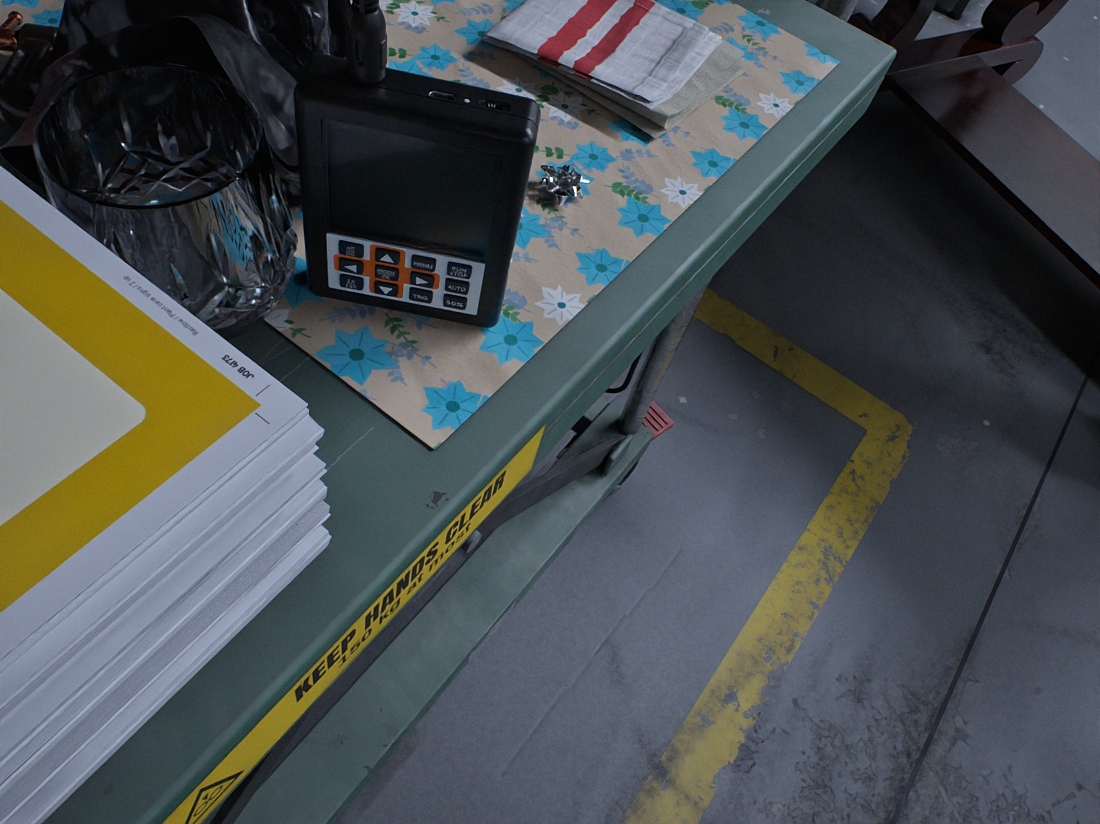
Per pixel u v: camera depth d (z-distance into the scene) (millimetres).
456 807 947
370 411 340
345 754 775
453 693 1015
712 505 1221
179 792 257
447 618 861
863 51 554
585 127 461
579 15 501
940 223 1667
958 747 1082
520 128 288
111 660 222
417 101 287
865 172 1718
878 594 1186
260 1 397
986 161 1635
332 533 309
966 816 1036
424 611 861
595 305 392
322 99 283
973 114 1719
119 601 209
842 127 557
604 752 1006
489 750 986
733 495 1237
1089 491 1353
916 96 1721
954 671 1140
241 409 237
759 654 1106
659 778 999
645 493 1214
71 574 205
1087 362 1518
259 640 284
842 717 1079
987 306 1556
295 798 748
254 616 288
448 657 839
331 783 760
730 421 1311
